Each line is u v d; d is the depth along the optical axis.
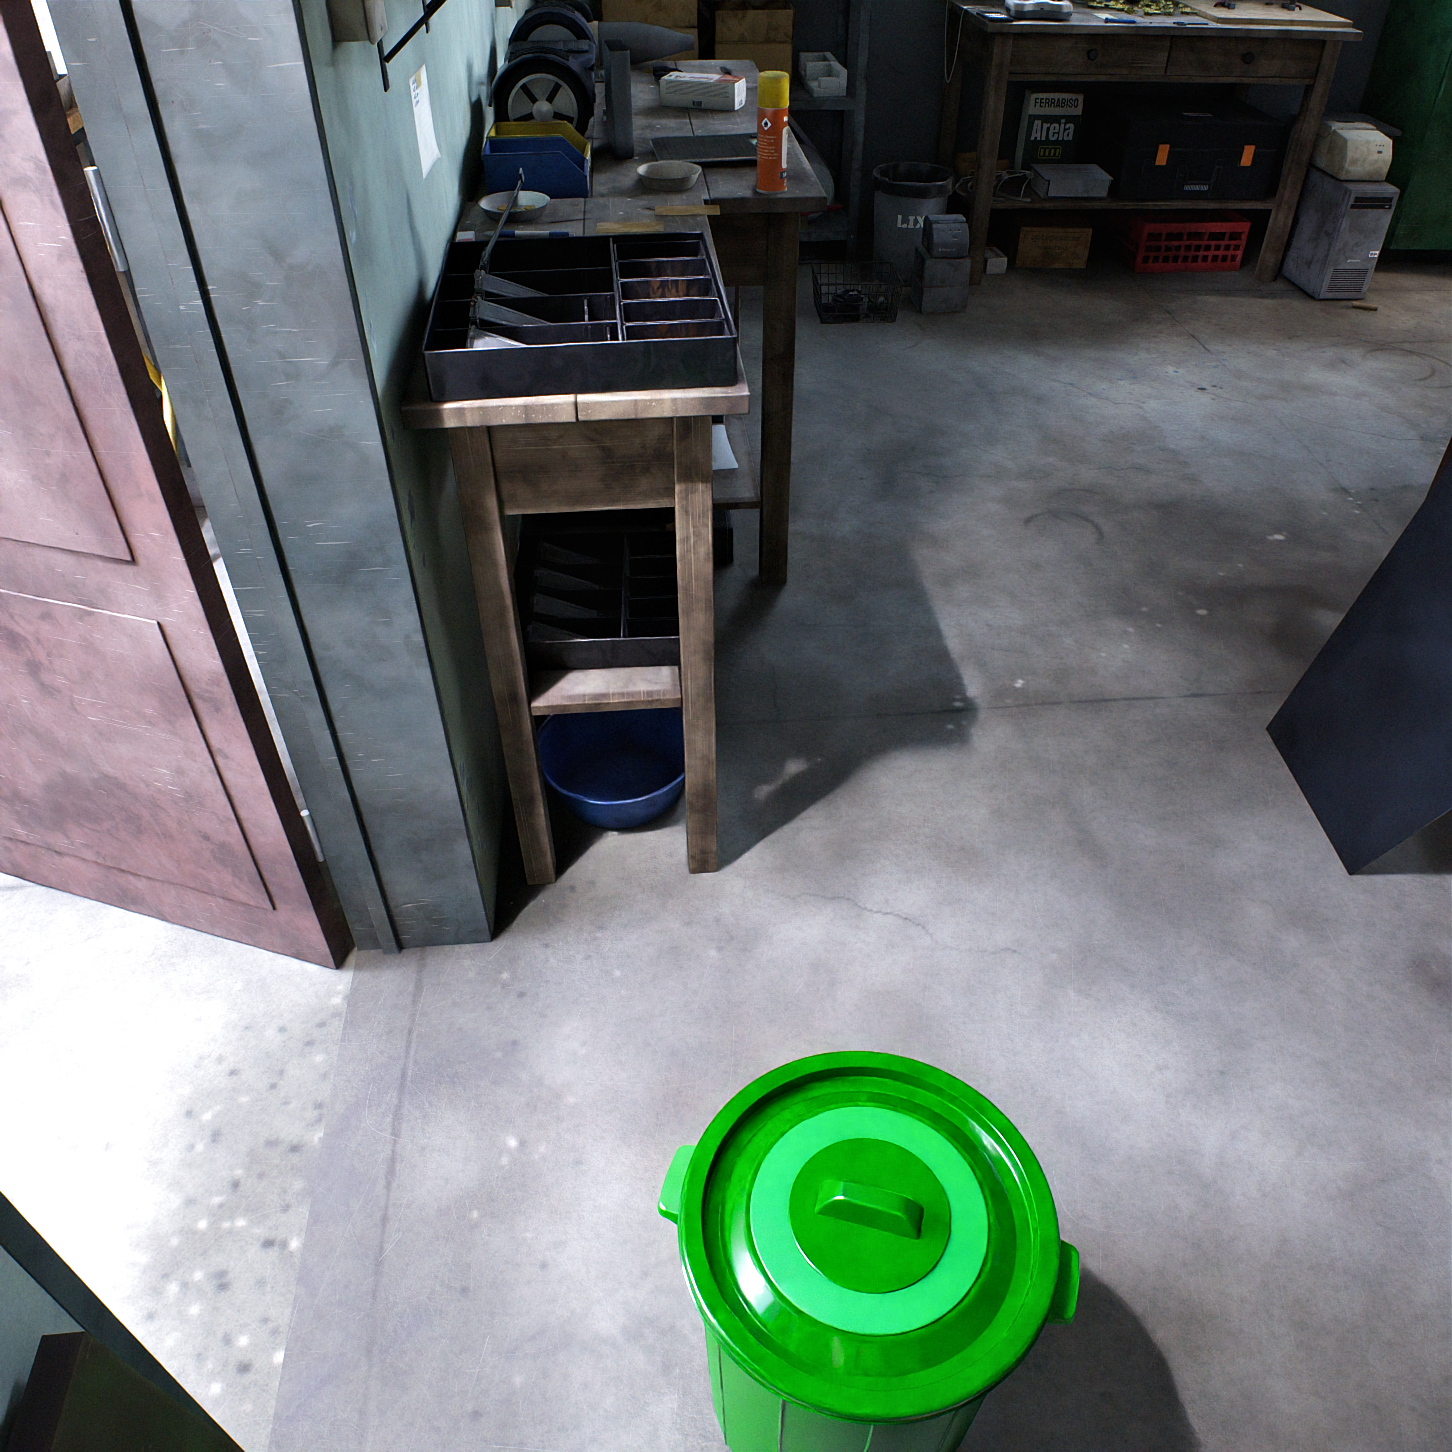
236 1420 1.183
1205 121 3.583
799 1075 1.057
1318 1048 1.543
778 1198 0.966
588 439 1.298
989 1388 0.857
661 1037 1.560
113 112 0.927
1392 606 1.784
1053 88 3.793
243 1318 1.266
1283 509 2.662
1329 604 2.362
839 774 1.962
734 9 3.608
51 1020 1.568
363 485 1.180
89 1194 1.374
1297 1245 1.332
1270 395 3.147
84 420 1.087
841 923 1.714
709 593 1.442
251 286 1.035
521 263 1.470
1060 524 2.598
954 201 4.188
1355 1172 1.403
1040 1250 0.930
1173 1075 1.513
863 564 2.465
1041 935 1.696
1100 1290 1.296
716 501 2.275
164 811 1.491
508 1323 1.268
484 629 1.445
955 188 3.787
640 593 1.721
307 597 1.263
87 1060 1.520
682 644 1.491
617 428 1.293
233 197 0.983
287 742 1.397
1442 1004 1.595
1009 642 2.253
